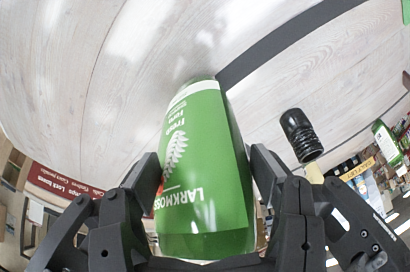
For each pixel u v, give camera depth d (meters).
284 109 0.218
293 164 0.420
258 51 0.139
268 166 0.065
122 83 0.148
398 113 0.264
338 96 0.198
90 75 0.125
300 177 0.053
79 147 0.231
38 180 0.468
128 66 0.132
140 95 0.168
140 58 0.129
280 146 0.313
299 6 0.091
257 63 0.151
